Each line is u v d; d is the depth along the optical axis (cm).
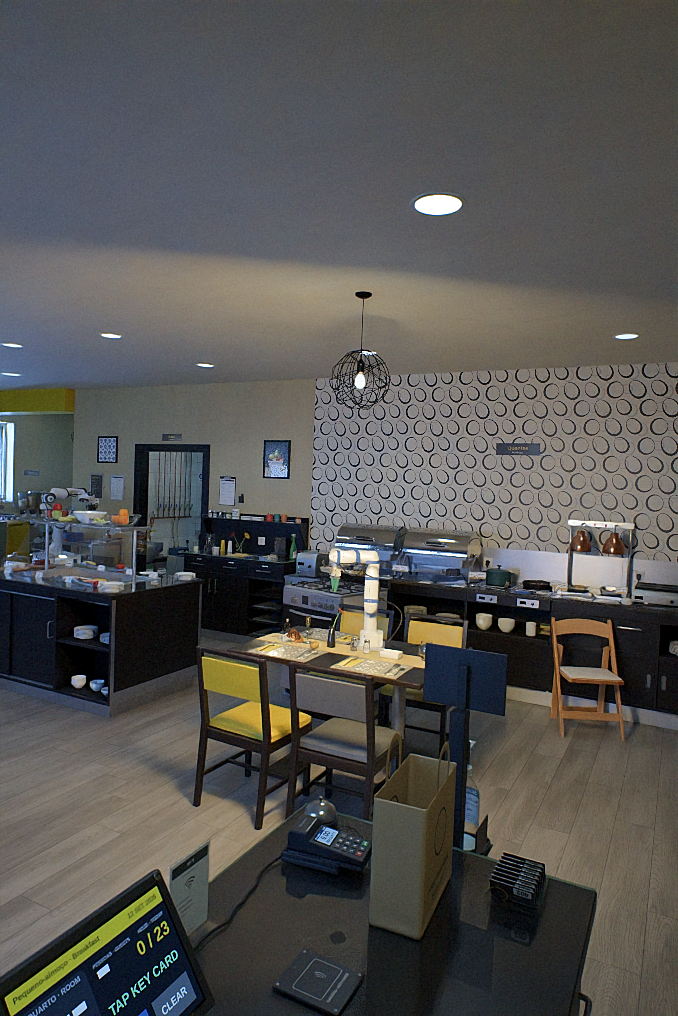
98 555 859.3
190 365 653.3
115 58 176.7
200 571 720.3
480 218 271.6
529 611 603.0
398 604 608.3
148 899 91.3
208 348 564.6
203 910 120.5
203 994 90.0
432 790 141.1
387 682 338.3
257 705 374.8
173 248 321.5
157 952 88.3
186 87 188.5
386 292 380.7
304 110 197.8
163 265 347.9
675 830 344.7
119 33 166.6
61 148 226.8
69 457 1224.0
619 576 567.0
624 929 264.6
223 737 345.6
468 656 163.9
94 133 216.0
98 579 559.3
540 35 161.3
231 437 757.2
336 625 482.5
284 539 713.4
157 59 176.4
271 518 719.4
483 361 574.3
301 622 513.5
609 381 569.6
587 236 286.2
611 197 247.7
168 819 335.8
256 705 374.7
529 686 538.7
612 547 535.7
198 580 548.0
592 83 179.4
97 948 82.7
